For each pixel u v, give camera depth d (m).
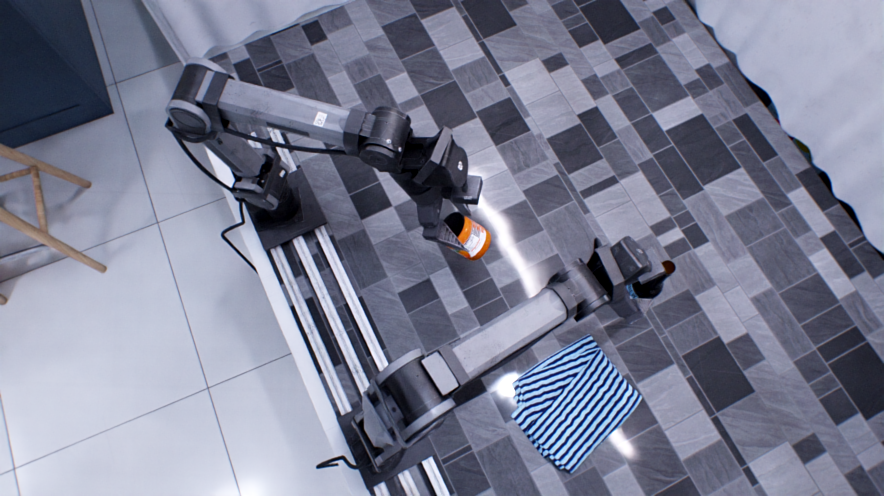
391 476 1.076
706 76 1.375
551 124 1.334
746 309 1.202
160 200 2.090
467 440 1.121
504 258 1.235
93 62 2.194
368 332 1.168
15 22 1.714
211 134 0.867
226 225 2.061
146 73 2.253
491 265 1.230
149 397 1.878
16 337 1.937
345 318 1.194
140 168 2.128
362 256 1.235
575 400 1.128
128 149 2.152
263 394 1.881
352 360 1.151
